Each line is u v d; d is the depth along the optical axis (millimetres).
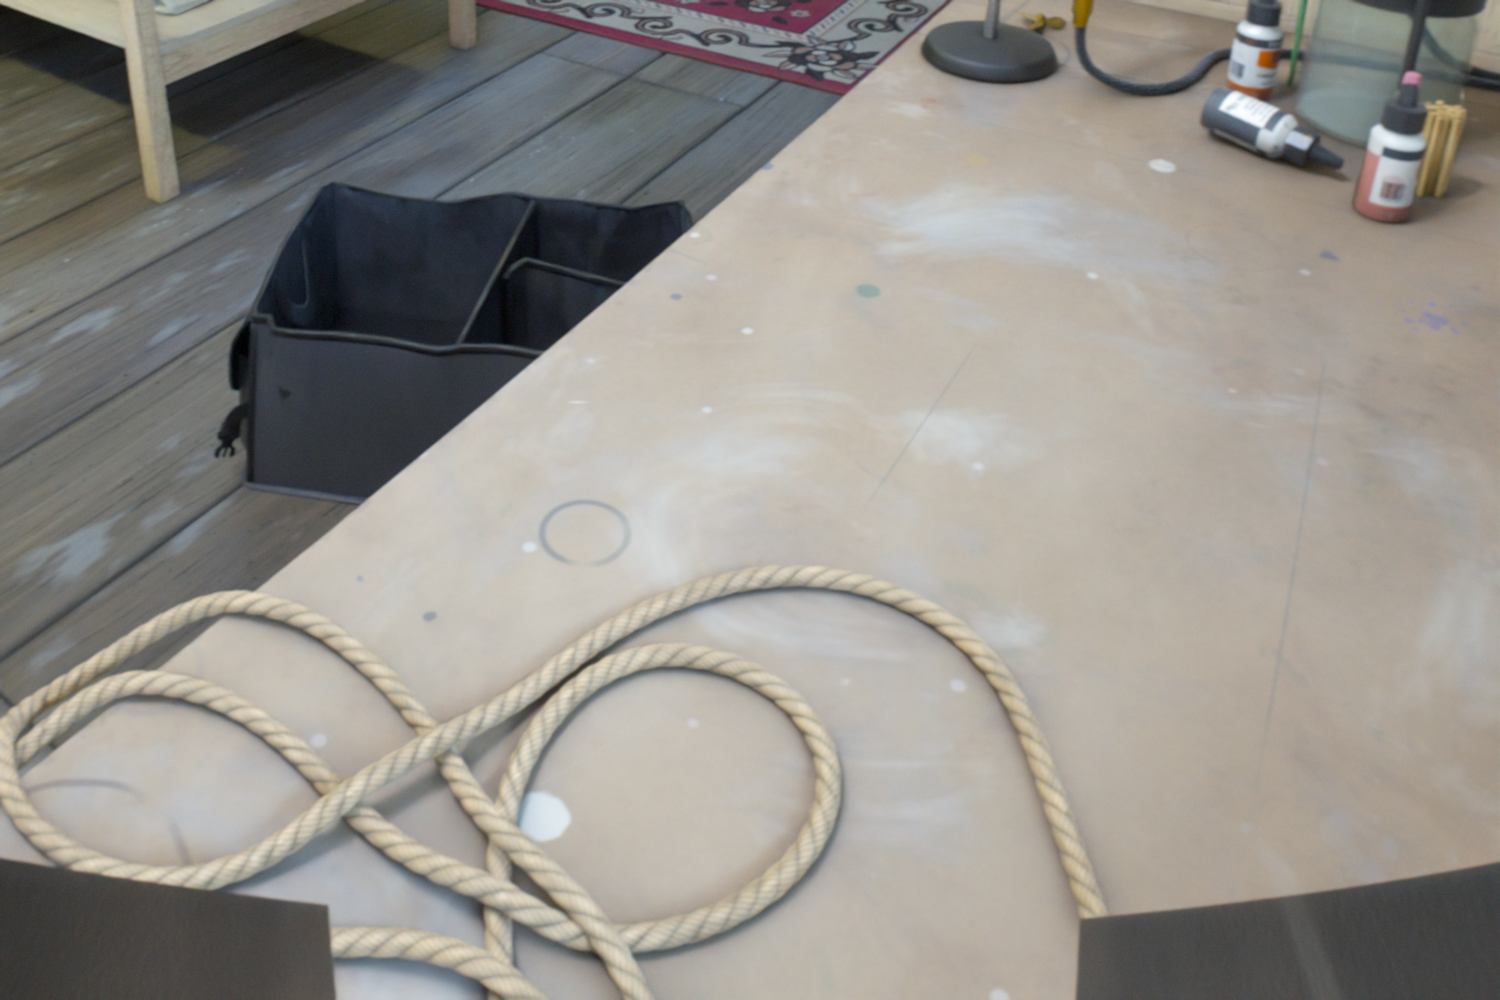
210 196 2313
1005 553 400
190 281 2038
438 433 1483
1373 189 576
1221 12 836
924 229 599
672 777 330
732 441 462
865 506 426
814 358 508
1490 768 301
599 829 316
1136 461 437
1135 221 594
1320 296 524
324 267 1834
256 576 1426
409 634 382
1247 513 407
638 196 2252
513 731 347
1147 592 379
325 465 1541
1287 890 279
